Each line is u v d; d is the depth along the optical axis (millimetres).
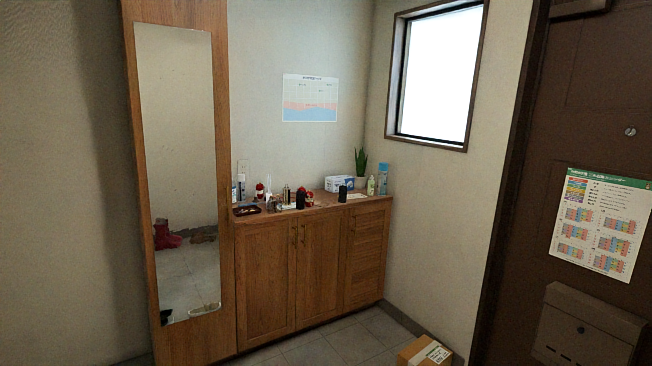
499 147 1606
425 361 1828
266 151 2079
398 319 2334
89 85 1530
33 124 1456
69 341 1730
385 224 2269
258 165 2072
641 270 1283
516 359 1744
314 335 2175
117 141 1640
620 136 1298
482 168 1692
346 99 2312
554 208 1521
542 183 1554
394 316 2367
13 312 1573
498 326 1813
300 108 2135
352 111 2364
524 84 1482
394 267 2328
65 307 1685
